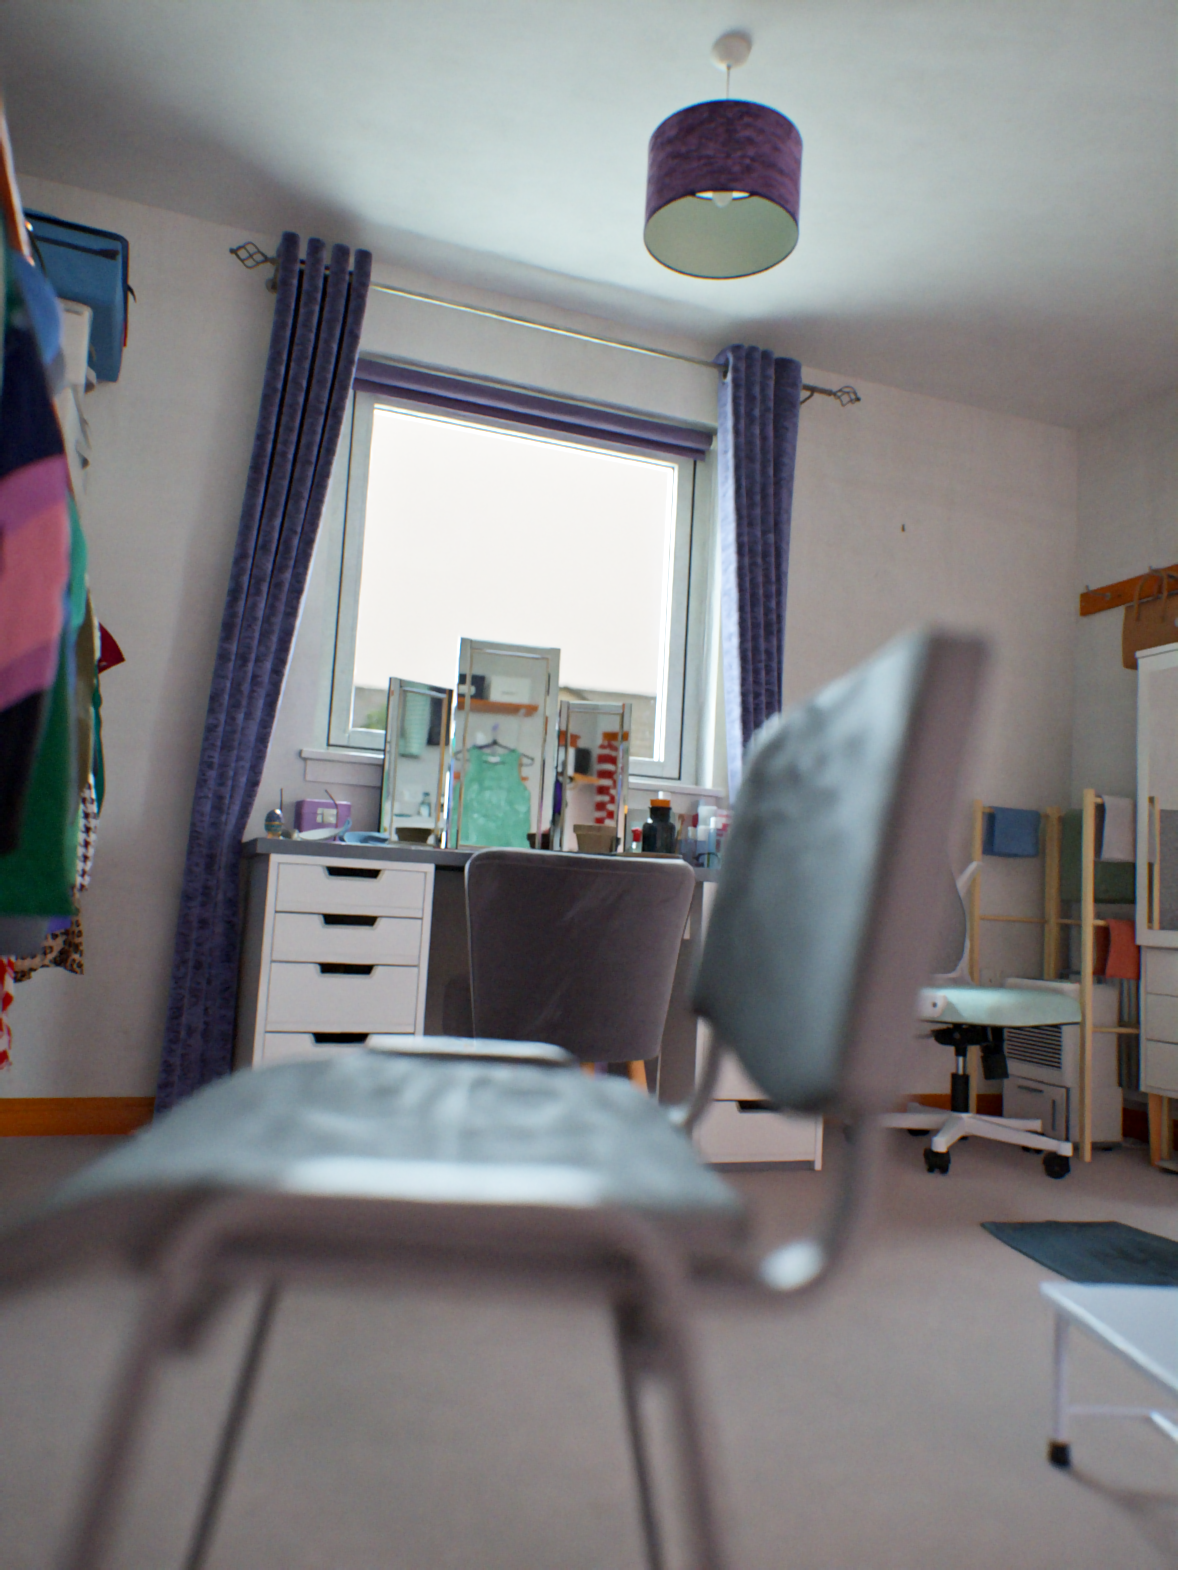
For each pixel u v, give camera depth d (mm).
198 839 2871
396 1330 1709
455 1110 865
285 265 3059
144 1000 2965
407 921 2612
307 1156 663
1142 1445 1476
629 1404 1016
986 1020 2960
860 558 3824
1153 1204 2794
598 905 2541
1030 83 2487
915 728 604
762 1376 1617
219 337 3154
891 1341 1780
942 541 3944
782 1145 2897
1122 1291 1430
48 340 1424
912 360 3722
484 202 3009
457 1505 1232
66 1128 2866
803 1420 1485
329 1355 1605
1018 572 4047
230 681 2939
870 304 3399
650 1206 580
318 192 3009
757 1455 1383
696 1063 2832
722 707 3605
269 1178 541
